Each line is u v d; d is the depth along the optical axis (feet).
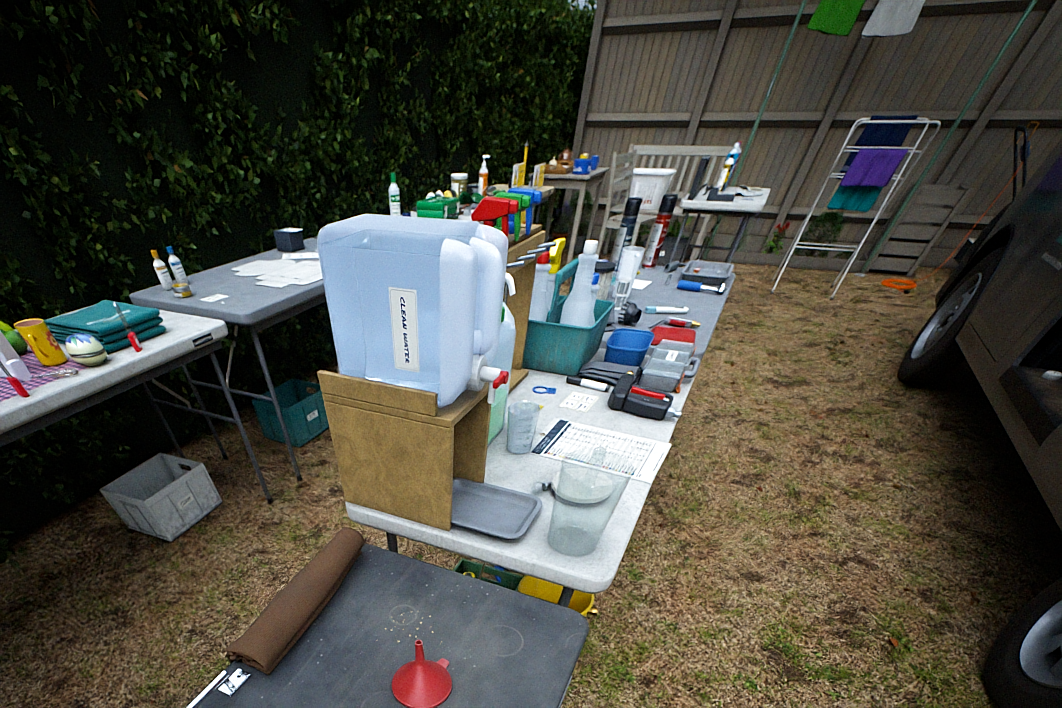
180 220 6.734
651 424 3.365
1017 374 6.083
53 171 5.347
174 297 5.706
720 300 5.277
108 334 4.413
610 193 13.782
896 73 13.037
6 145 4.947
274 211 7.990
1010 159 13.254
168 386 7.212
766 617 5.423
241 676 1.935
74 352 4.107
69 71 5.073
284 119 7.517
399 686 1.839
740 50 13.867
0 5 4.553
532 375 3.976
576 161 13.560
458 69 10.311
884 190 14.650
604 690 4.765
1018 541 6.237
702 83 14.470
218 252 7.407
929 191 13.362
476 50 10.487
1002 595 5.597
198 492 6.591
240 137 7.011
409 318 1.806
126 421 6.949
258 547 6.406
